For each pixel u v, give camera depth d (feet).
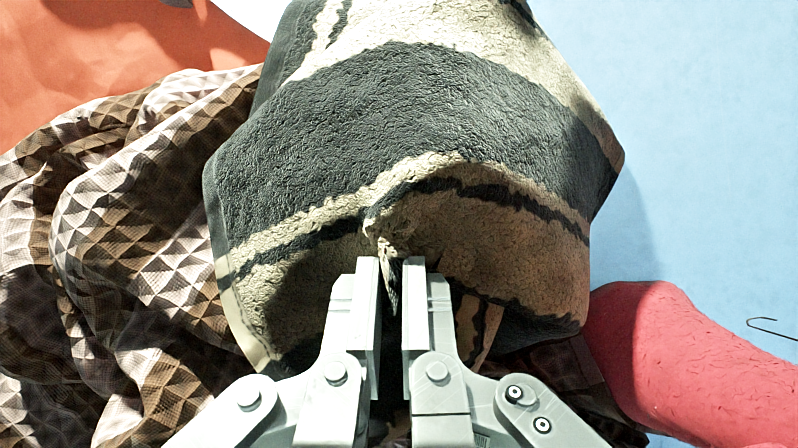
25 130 0.742
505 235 0.443
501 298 0.459
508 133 0.455
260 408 0.297
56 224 0.513
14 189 0.600
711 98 0.719
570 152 0.544
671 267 0.724
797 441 0.358
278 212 0.456
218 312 0.507
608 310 0.656
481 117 0.441
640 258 0.725
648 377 0.520
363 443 0.340
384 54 0.461
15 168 0.644
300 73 0.484
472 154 0.412
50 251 0.537
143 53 0.736
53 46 0.739
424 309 0.369
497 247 0.447
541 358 0.649
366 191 0.424
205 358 0.547
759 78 0.717
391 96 0.439
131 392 0.554
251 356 0.489
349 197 0.431
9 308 0.545
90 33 0.737
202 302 0.510
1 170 0.643
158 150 0.513
